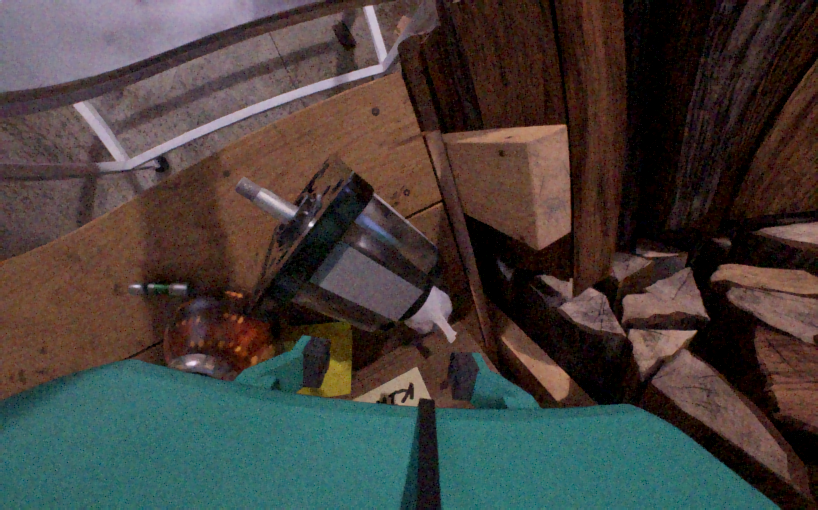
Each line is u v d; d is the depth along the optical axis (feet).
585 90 0.492
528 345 1.116
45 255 0.493
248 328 0.555
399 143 0.690
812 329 0.554
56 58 0.614
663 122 0.650
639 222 1.123
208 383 0.198
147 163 2.100
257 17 0.743
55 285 0.522
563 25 0.425
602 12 0.423
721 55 0.484
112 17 0.616
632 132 0.696
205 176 0.563
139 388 0.170
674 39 0.533
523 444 0.181
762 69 0.517
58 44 0.606
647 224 1.136
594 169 0.595
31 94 0.636
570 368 0.972
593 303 0.866
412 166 0.730
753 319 0.622
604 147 0.568
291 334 0.751
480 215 0.799
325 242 0.341
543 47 0.498
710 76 0.509
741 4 0.439
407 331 0.999
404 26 2.651
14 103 0.658
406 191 0.754
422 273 0.509
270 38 2.321
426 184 0.768
